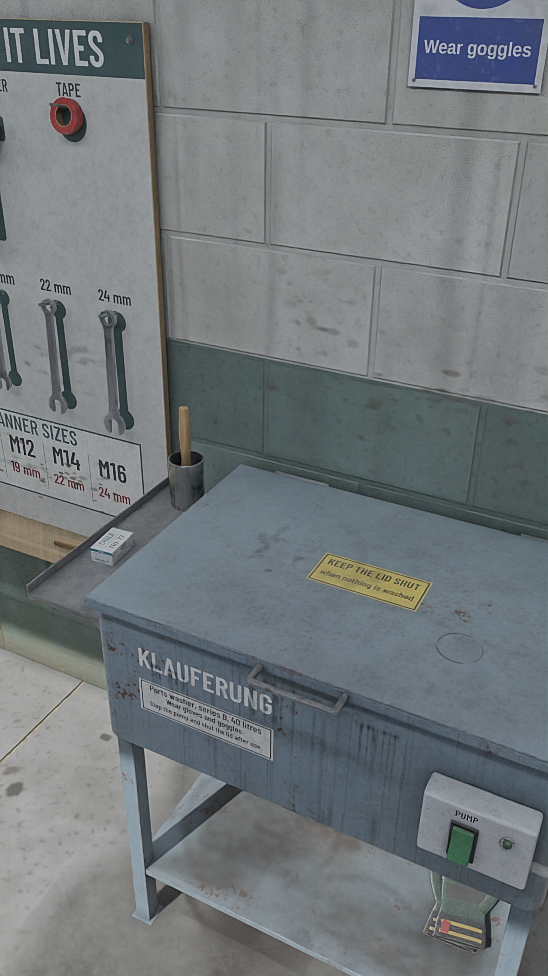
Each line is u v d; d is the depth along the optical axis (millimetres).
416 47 1325
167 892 1911
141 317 1783
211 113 1539
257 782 1428
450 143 1371
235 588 1435
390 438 1665
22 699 2434
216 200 1608
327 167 1481
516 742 1143
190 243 1676
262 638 1323
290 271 1603
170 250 1708
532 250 1386
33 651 2557
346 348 1621
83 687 2481
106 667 1482
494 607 1401
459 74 1314
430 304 1507
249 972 1756
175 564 1494
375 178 1451
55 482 2138
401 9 1318
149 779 2191
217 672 1349
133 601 1399
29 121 1694
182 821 1873
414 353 1562
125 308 1792
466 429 1581
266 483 1752
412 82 1350
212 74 1502
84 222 1742
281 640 1319
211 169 1584
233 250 1639
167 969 1758
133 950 1793
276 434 1787
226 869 1771
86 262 1785
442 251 1454
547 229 1361
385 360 1595
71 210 1744
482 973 1589
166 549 1534
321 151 1473
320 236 1544
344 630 1343
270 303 1653
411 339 1553
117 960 1773
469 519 1664
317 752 1325
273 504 1679
